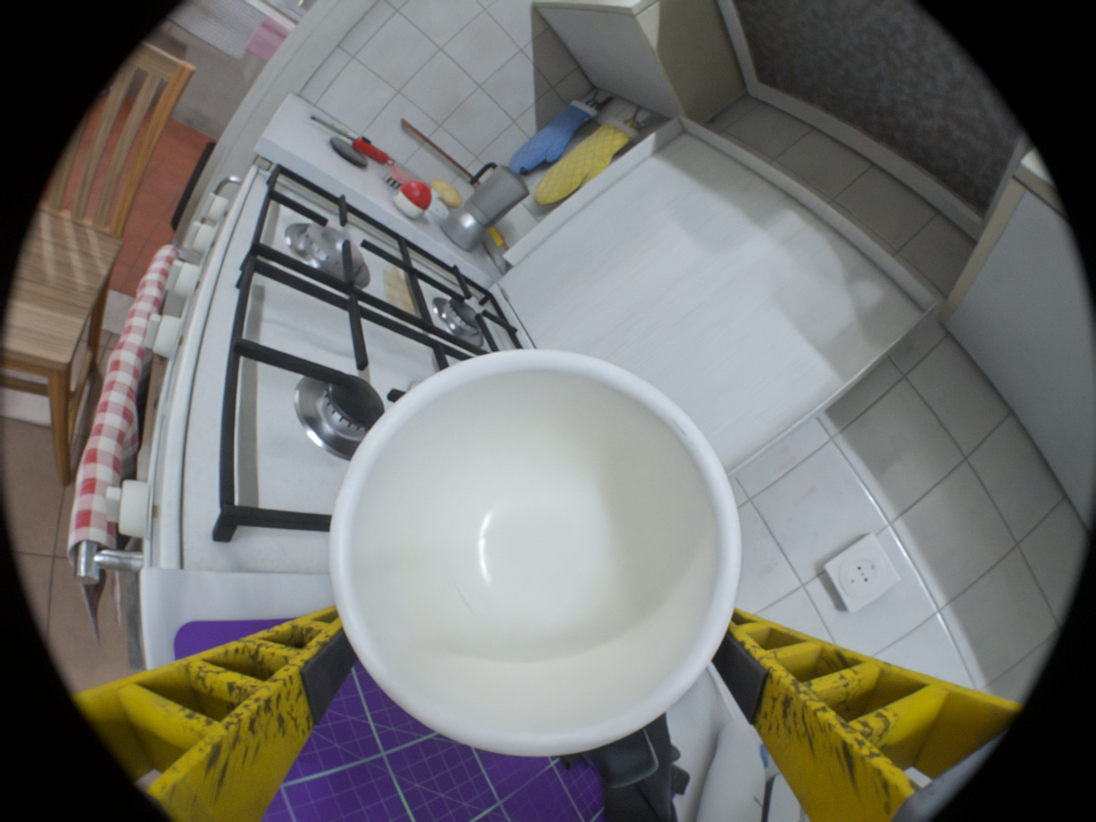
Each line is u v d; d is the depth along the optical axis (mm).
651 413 92
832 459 476
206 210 382
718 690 401
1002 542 303
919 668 329
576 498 136
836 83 405
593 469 130
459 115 862
